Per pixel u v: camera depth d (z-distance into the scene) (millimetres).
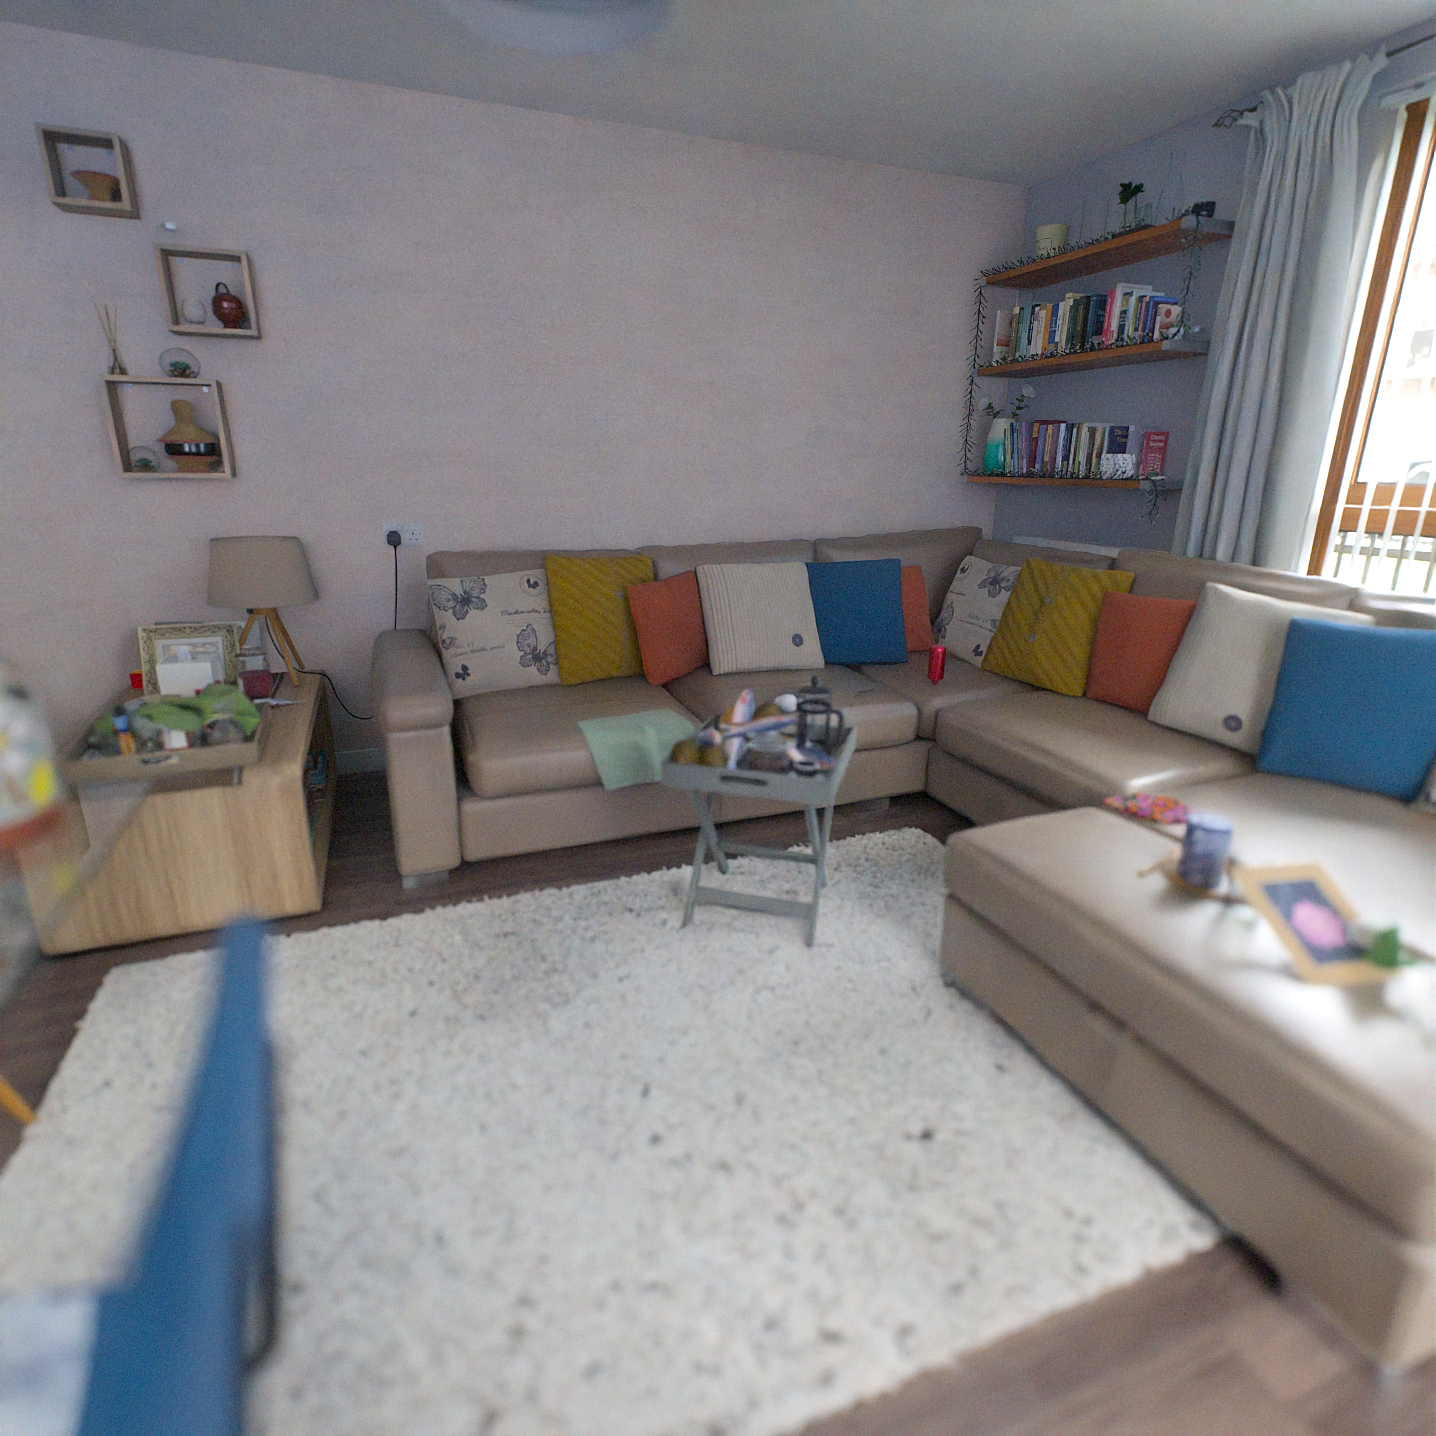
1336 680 2072
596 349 3255
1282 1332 1233
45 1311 757
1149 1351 1203
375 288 2934
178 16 2375
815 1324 1212
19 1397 665
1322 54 2532
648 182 3159
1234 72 2645
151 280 2706
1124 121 3020
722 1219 1372
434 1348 1172
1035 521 3895
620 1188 1429
